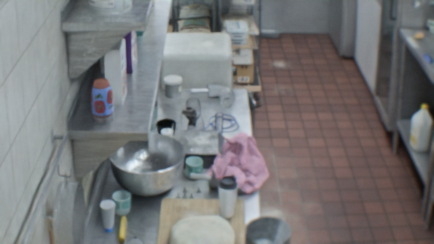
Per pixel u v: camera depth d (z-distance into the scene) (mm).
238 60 6149
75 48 2406
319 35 7719
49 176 1952
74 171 2564
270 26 7856
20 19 1814
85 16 2344
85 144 2514
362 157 5135
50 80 2167
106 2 2338
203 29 6914
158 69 2880
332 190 4761
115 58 2523
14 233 1761
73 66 2428
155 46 3132
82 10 2410
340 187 4784
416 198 4514
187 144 3310
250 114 4284
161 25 3395
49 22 2148
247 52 6112
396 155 5099
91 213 2808
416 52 4408
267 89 6457
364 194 4659
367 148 5254
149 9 2387
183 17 7414
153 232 2820
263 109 6070
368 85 6359
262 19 7849
